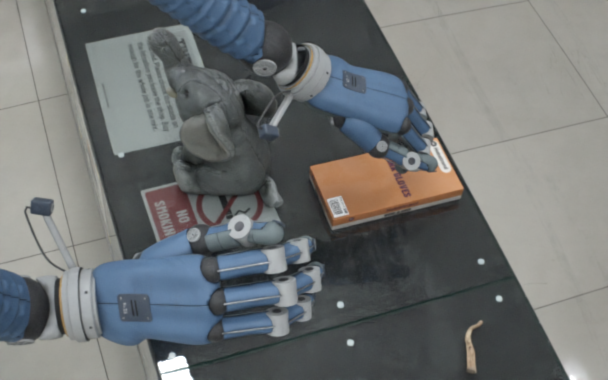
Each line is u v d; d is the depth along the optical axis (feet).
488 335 5.212
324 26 6.502
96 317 3.741
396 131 5.025
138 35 6.371
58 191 9.773
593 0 11.884
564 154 10.387
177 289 3.653
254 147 5.382
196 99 5.153
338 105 4.919
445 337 5.193
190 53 6.295
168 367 5.013
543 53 11.265
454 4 11.663
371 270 5.414
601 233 9.808
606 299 9.354
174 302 3.660
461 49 11.217
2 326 3.535
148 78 6.153
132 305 3.724
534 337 5.217
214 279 3.631
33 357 8.698
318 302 5.280
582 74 11.106
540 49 11.301
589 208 9.985
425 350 5.143
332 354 5.104
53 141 10.141
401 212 5.595
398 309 5.279
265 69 4.719
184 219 5.544
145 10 6.516
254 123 5.981
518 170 10.223
